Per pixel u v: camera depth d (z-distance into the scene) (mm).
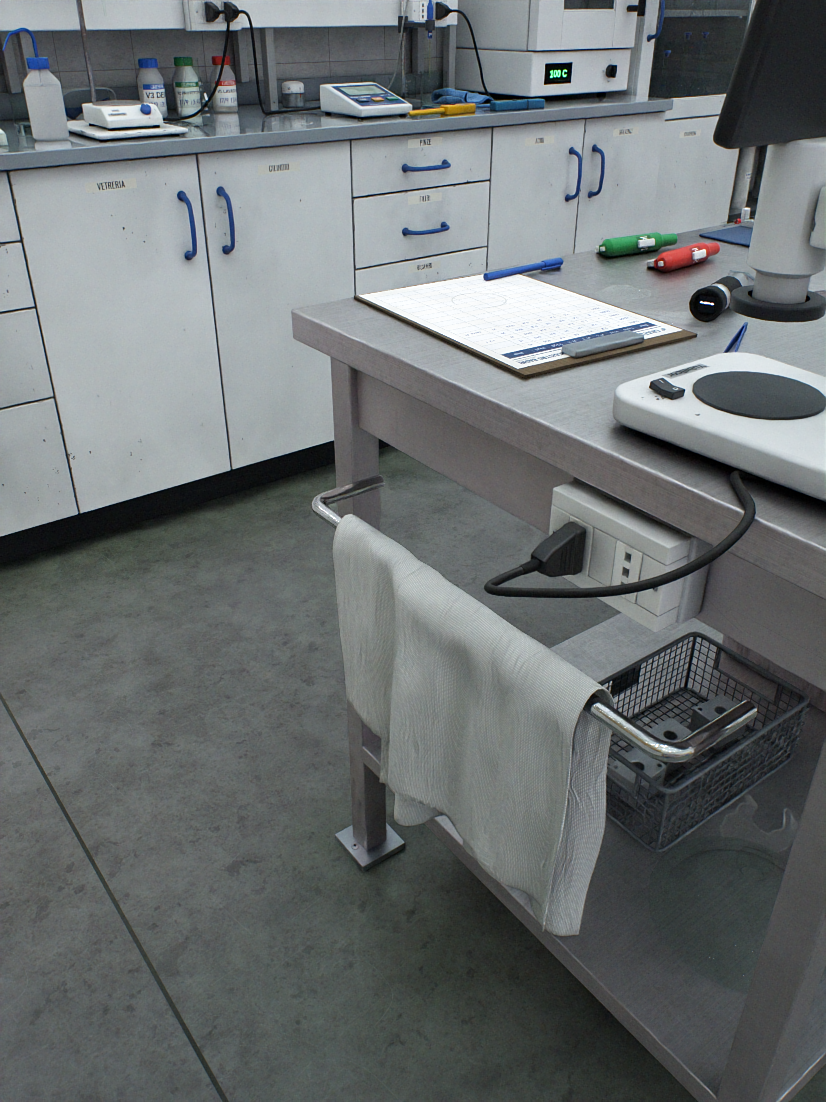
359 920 1331
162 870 1408
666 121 3006
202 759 1615
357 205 2283
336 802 1528
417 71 2849
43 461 2069
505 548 2243
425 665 883
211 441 2309
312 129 2107
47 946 1294
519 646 780
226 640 1918
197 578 2126
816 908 711
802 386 727
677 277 1147
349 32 2710
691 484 651
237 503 2446
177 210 2019
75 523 2252
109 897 1366
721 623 713
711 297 973
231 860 1425
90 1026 1193
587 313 998
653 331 942
